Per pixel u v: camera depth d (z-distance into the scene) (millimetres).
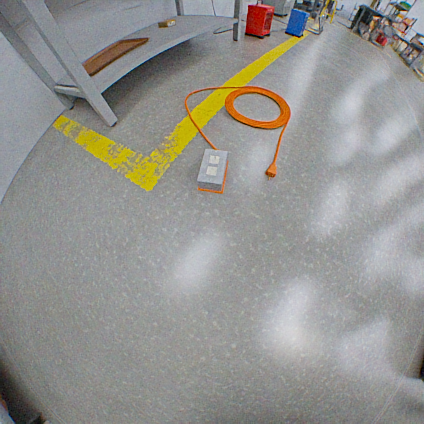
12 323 290
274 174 480
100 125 583
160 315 380
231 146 532
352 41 1434
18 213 454
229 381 317
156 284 406
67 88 425
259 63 739
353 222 459
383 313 355
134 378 305
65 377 262
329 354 331
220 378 321
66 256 414
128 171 505
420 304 341
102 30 498
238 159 517
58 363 279
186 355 345
